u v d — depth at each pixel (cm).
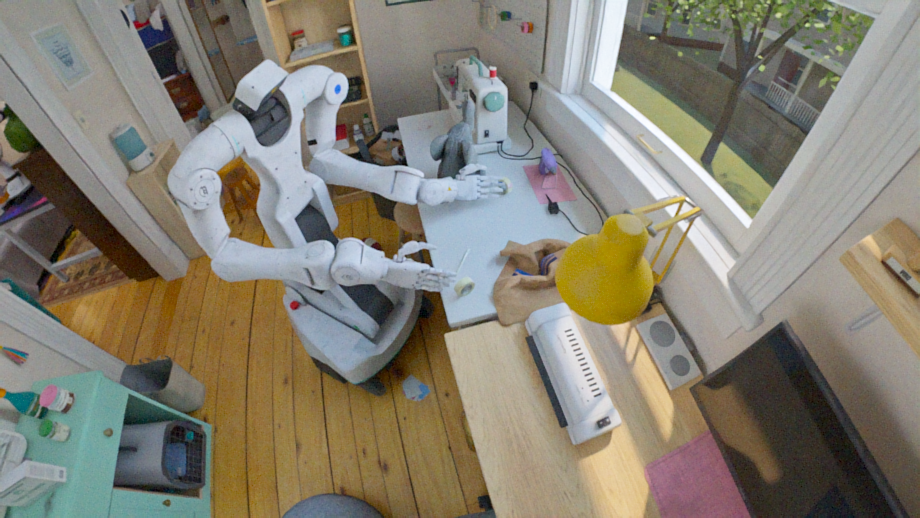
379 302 125.5
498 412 71.6
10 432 49.7
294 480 117.7
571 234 103.0
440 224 107.1
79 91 105.0
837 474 25.8
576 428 63.5
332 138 95.8
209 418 132.0
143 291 182.6
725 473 56.1
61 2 85.7
